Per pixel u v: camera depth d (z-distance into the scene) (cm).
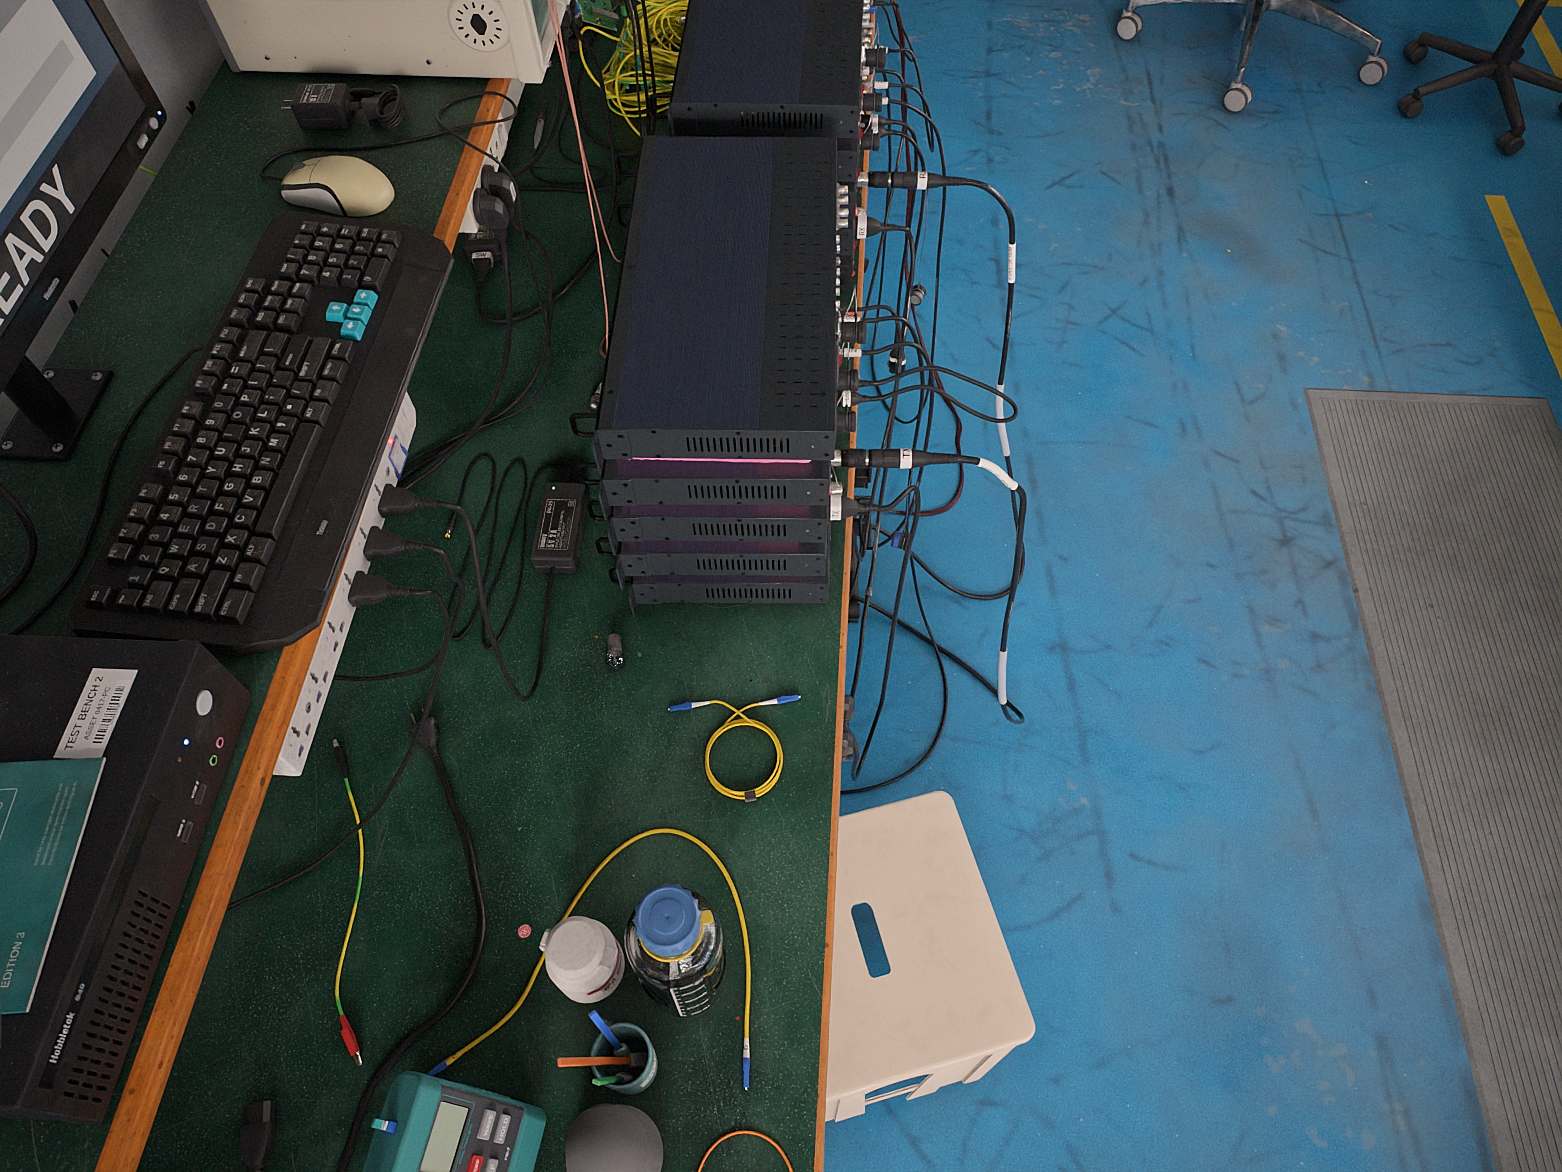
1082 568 210.2
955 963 128.3
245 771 75.0
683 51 133.6
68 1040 59.7
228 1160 95.9
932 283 253.2
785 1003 102.2
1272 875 177.6
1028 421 230.3
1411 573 208.0
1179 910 174.8
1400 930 172.6
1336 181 270.4
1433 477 220.2
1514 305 246.4
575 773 114.9
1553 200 265.4
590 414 102.6
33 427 91.2
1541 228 260.1
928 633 200.3
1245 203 266.5
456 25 111.5
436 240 102.2
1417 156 275.2
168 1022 66.2
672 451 103.5
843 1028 124.7
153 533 81.9
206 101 116.4
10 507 87.5
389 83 117.6
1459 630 201.1
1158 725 192.3
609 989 101.1
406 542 90.3
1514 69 277.4
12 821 63.8
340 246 99.4
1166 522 215.7
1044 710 194.2
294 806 113.4
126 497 87.9
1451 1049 163.2
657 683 120.5
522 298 153.5
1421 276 251.9
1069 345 241.9
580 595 126.8
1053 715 193.6
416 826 112.1
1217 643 200.9
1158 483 220.9
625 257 113.4
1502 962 169.5
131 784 65.2
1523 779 185.5
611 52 185.3
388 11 111.1
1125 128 283.1
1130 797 185.2
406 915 107.2
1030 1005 167.4
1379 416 229.0
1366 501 217.3
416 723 116.5
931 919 131.1
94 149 83.6
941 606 206.1
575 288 154.5
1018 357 240.2
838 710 118.4
